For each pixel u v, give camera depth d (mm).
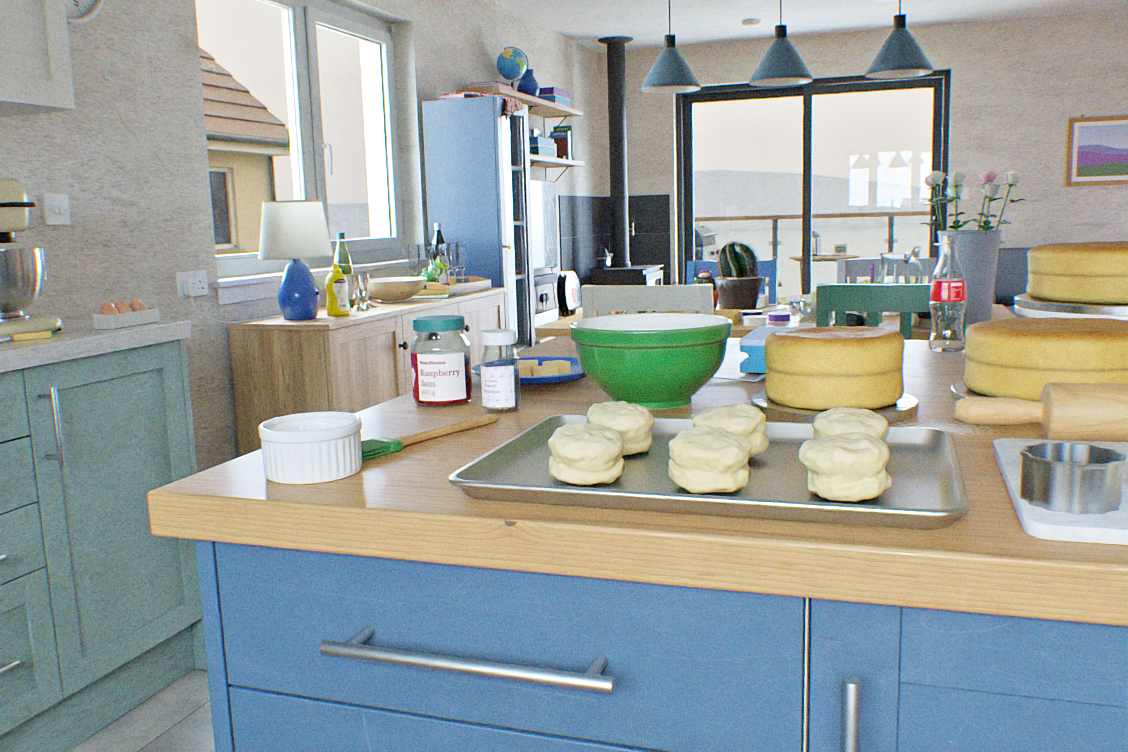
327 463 837
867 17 6475
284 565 818
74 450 2079
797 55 3394
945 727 668
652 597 714
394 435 1019
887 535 659
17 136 2608
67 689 2062
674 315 1225
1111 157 6574
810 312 3492
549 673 705
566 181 6966
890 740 674
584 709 748
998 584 615
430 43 4905
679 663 716
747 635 695
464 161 4765
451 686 783
